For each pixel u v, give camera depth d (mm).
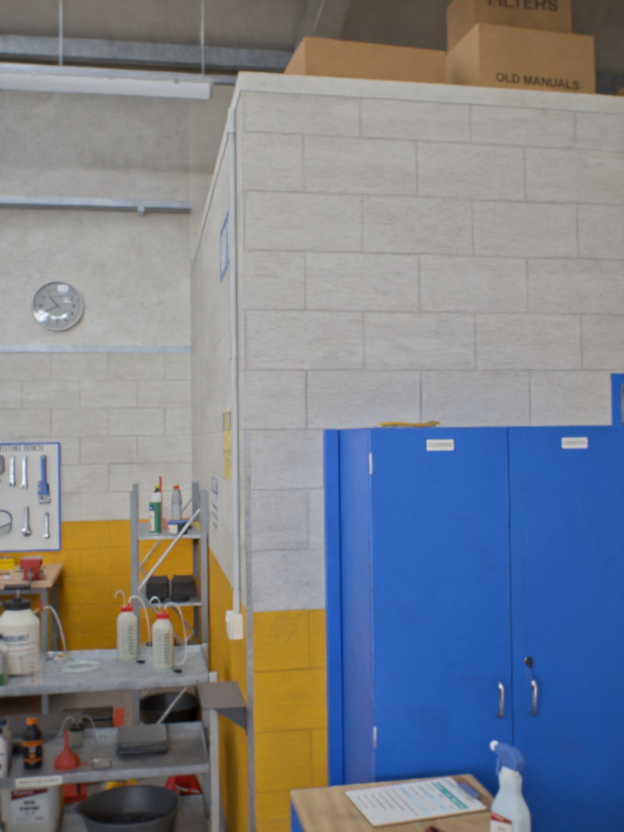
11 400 6272
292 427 2988
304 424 2995
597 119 3226
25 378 6293
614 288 3218
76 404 6353
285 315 2993
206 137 6578
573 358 3180
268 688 2947
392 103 3084
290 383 2991
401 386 3061
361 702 2690
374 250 3057
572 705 2663
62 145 6385
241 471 3073
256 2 5746
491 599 2626
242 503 3050
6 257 6293
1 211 6295
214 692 3137
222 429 3832
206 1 5715
